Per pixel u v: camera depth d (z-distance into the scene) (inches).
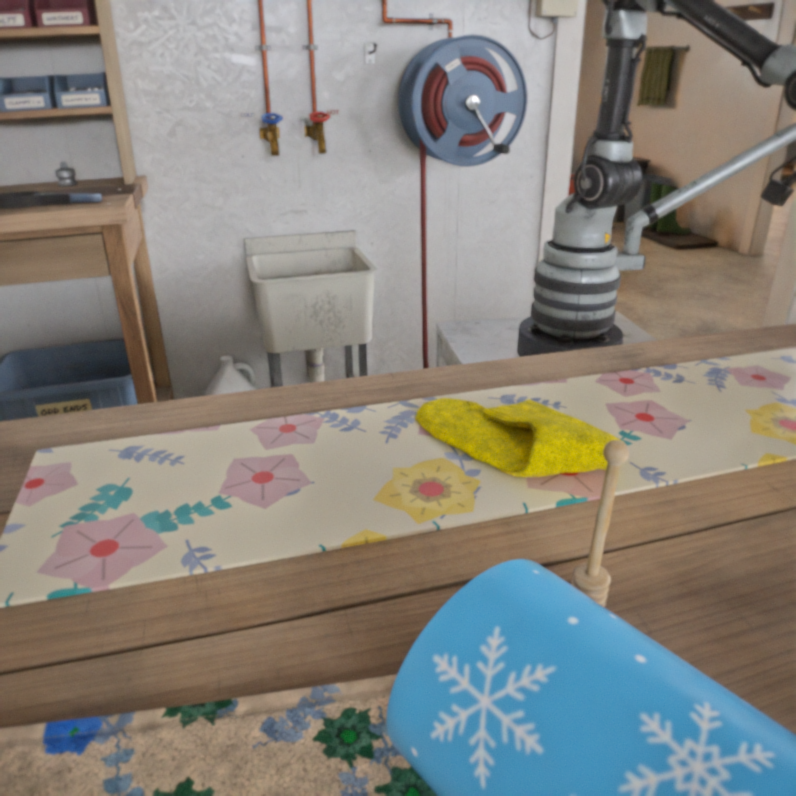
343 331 77.44
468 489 18.02
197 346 85.96
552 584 9.58
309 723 11.41
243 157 77.26
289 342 76.19
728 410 22.09
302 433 20.86
